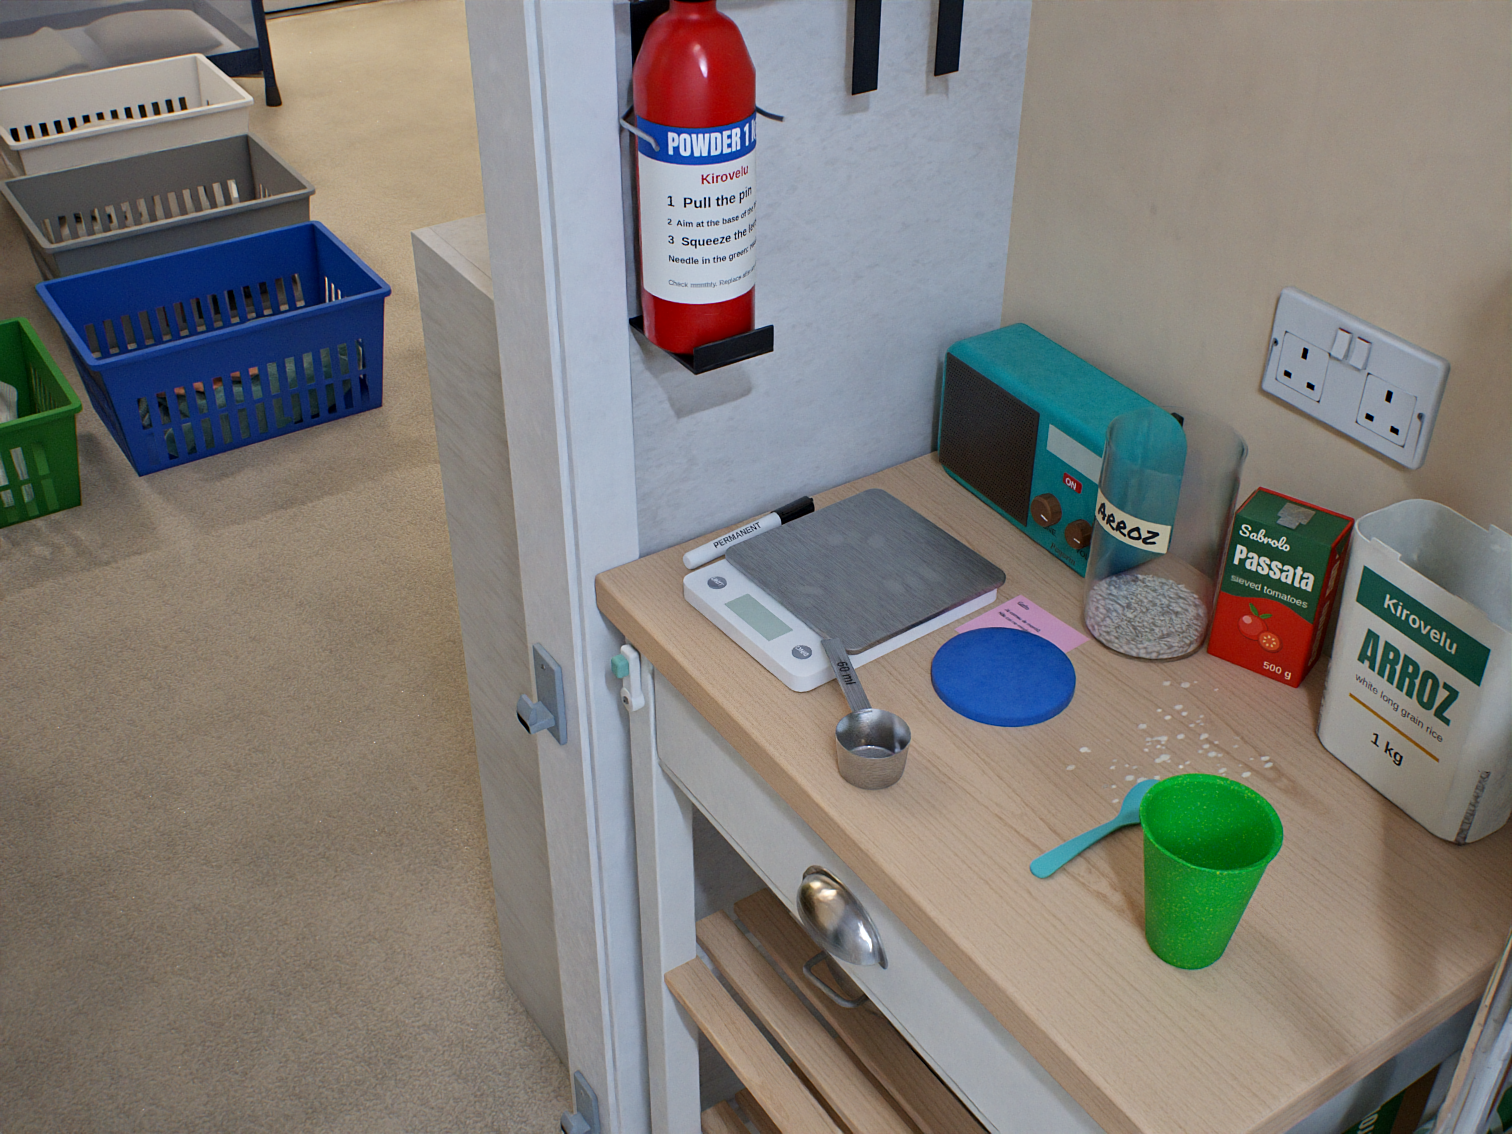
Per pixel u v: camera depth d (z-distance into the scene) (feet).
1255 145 3.945
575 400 4.150
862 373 4.750
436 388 5.369
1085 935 3.428
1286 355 4.033
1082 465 4.302
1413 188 3.616
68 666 8.817
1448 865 3.605
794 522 4.539
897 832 3.670
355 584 9.454
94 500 10.143
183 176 12.636
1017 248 4.803
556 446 4.263
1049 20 4.394
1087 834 3.635
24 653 8.904
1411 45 3.507
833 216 4.398
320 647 8.974
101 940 7.257
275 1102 6.577
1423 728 3.580
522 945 6.685
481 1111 6.553
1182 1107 3.084
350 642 9.013
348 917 7.382
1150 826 3.304
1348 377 3.895
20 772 8.135
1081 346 4.705
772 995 5.085
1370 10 3.563
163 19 15.547
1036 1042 3.273
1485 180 3.462
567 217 3.873
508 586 5.397
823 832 3.780
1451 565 3.691
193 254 11.036
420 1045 6.812
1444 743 3.538
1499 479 3.669
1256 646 4.103
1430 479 3.828
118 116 14.137
